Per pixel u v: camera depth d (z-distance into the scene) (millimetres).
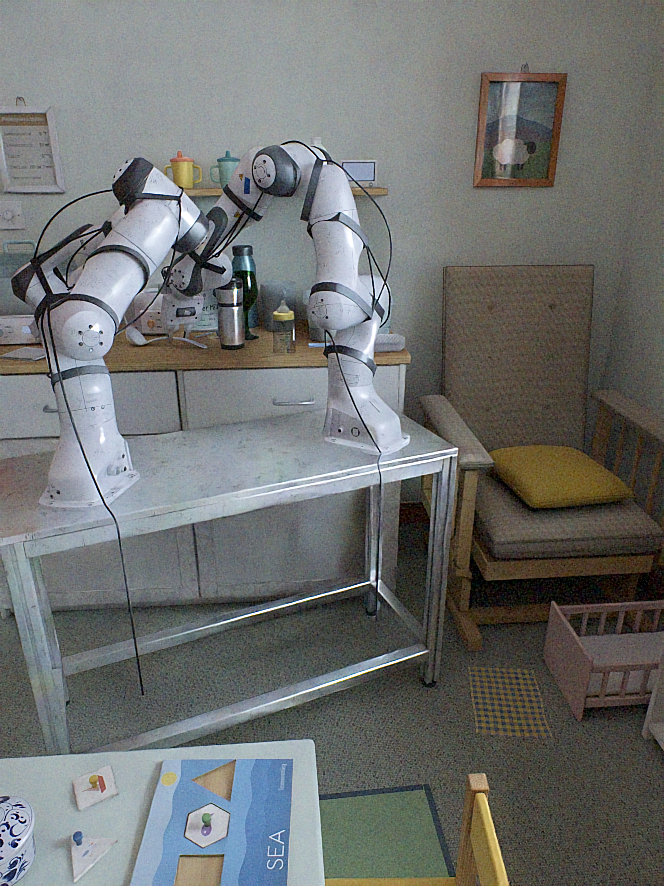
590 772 1561
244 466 1451
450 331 2210
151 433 1877
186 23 1948
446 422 1962
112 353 1880
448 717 1721
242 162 1513
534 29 2026
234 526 2017
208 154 2092
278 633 2037
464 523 1845
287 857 848
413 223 2226
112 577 2054
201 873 833
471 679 1849
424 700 1777
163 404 1845
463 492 1807
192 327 1935
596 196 2239
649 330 2181
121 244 1236
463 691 1807
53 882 826
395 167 2152
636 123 2157
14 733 1674
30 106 1983
